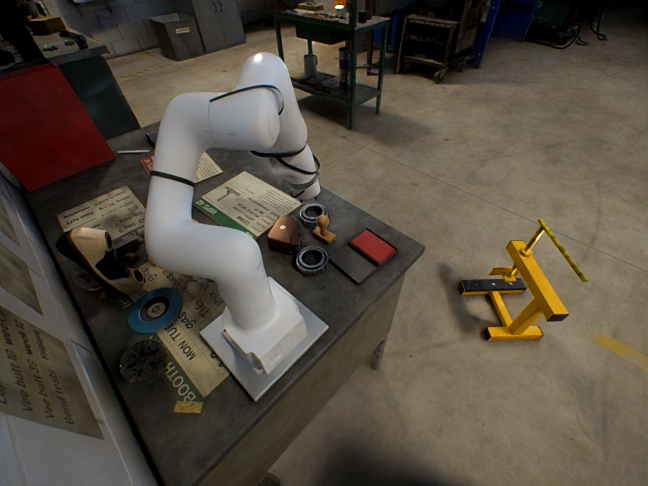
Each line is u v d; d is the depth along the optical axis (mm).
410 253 754
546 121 2755
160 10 4854
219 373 568
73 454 349
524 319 1232
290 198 920
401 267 725
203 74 4036
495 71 3685
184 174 448
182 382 559
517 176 2197
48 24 1916
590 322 1398
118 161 1117
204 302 678
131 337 626
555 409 1159
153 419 519
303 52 4550
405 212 1974
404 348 1350
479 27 3526
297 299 675
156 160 421
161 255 416
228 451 496
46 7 3195
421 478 1032
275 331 532
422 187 2149
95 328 644
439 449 1087
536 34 4722
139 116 3185
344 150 2537
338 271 724
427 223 1895
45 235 854
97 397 503
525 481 1016
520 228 1833
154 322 636
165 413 524
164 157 422
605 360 1278
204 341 613
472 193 2082
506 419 1143
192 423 512
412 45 3695
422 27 3346
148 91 3681
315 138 2699
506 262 1659
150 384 559
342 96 2737
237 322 526
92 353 624
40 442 315
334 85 2826
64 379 443
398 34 4243
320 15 2526
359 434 1129
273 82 428
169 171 427
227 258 400
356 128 2800
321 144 2621
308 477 1046
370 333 886
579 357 1291
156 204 420
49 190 1005
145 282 723
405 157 2428
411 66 3713
